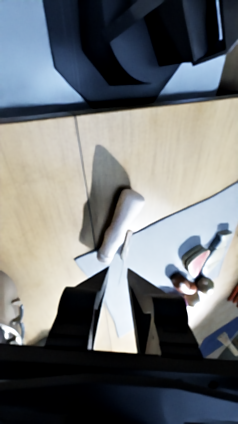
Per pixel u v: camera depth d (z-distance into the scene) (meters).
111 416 0.059
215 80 0.351
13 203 0.169
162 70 0.223
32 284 0.233
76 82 0.252
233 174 0.293
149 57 0.209
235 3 0.137
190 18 0.155
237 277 0.611
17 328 0.175
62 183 0.179
